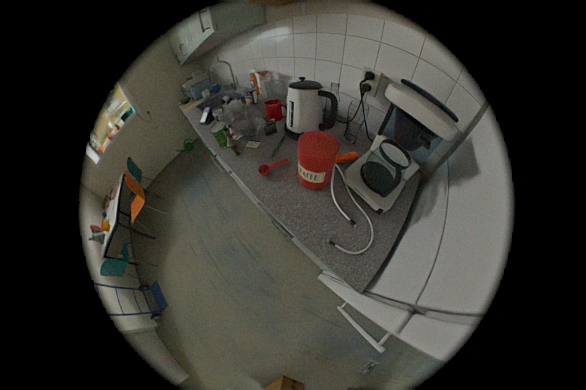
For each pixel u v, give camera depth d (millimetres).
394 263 293
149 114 905
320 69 435
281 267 1143
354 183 384
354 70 345
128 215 1265
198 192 1500
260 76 561
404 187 418
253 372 618
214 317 899
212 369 547
